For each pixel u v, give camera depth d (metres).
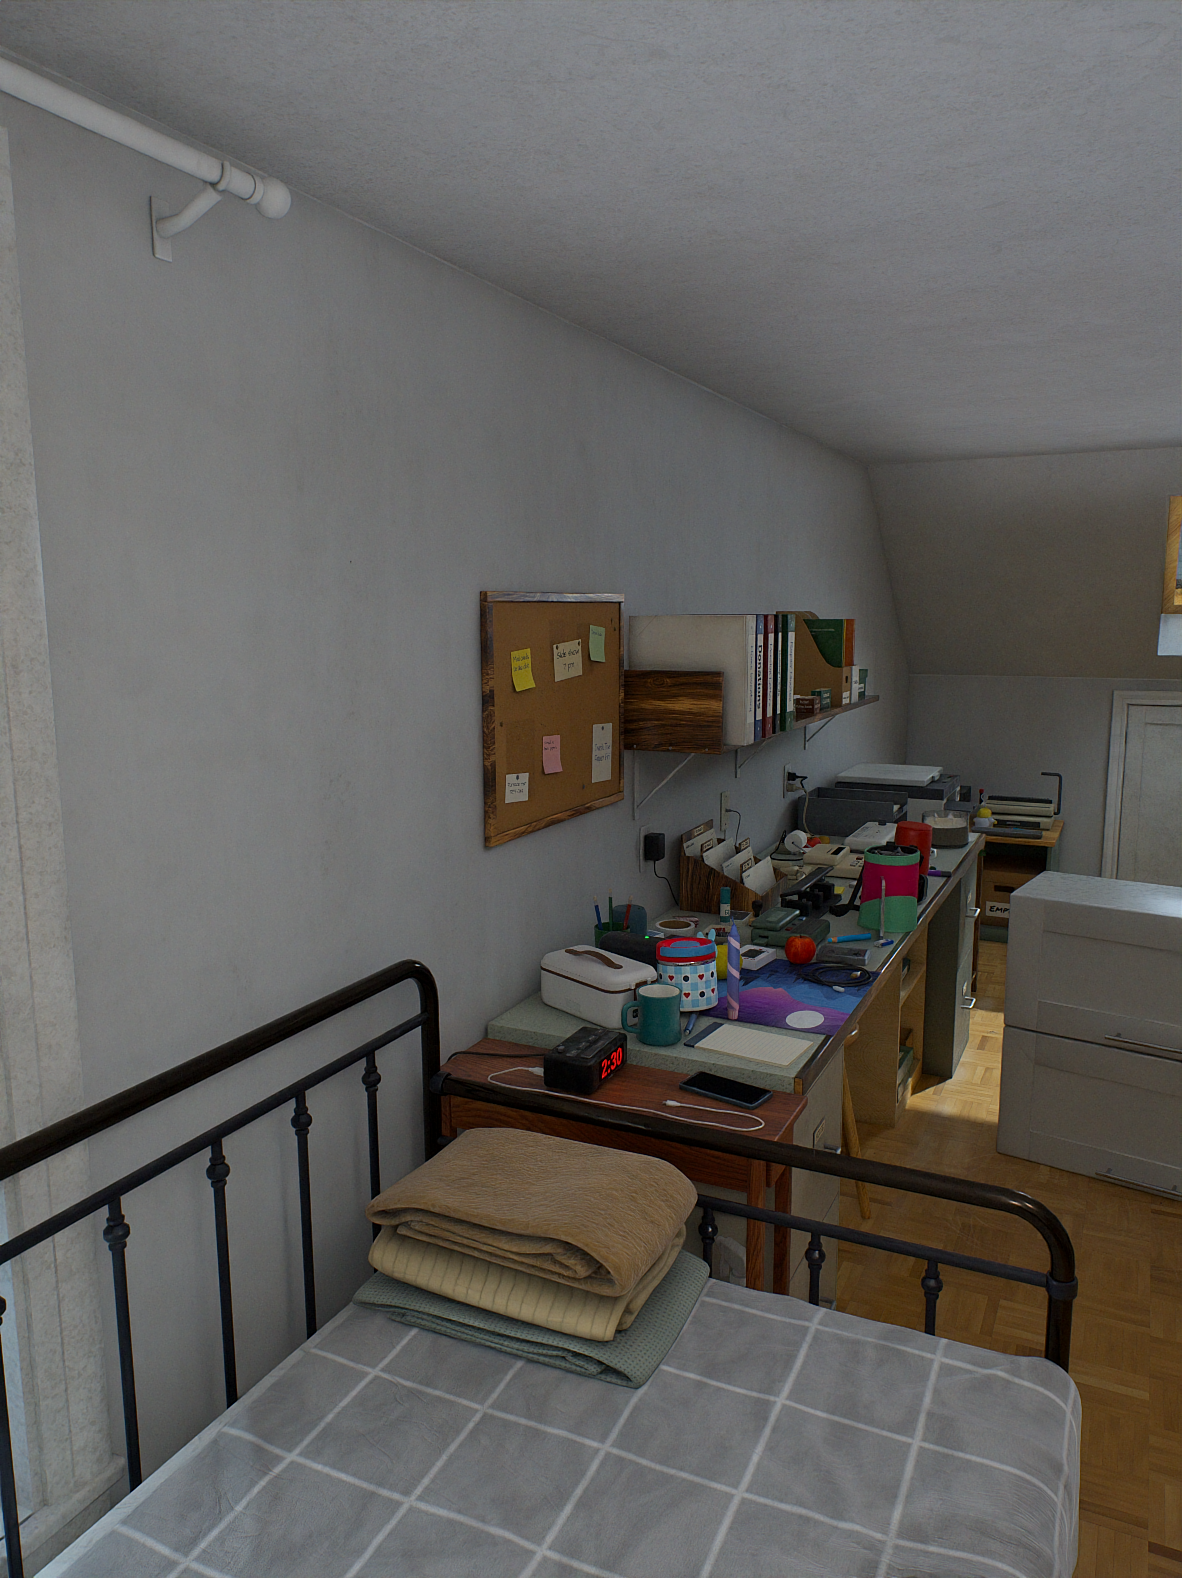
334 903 1.787
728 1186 1.811
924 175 1.572
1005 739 5.755
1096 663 5.444
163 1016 1.485
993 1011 4.436
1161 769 5.474
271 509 1.604
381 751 1.871
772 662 2.787
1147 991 2.995
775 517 3.697
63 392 1.291
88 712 1.349
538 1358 1.503
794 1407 1.423
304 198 1.624
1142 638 5.212
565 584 2.415
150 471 1.409
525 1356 1.509
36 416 1.262
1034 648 5.476
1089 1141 3.134
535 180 1.582
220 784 1.550
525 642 2.249
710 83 1.293
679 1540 1.225
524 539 2.248
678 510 2.953
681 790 3.099
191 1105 1.540
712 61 1.241
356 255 1.734
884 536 5.112
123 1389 1.398
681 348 2.610
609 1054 1.968
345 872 1.807
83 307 1.307
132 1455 1.411
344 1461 1.341
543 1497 1.285
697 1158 1.828
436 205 1.678
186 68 1.250
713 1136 1.740
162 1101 1.493
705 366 2.806
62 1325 1.356
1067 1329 1.548
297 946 1.714
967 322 2.386
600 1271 1.506
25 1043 1.284
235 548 1.547
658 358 2.713
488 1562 1.192
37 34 1.174
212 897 1.550
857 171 1.556
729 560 3.327
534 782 2.319
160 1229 1.504
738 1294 1.658
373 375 1.790
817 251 1.905
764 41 1.197
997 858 5.635
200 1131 1.558
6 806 1.243
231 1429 1.389
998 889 5.748
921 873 3.168
